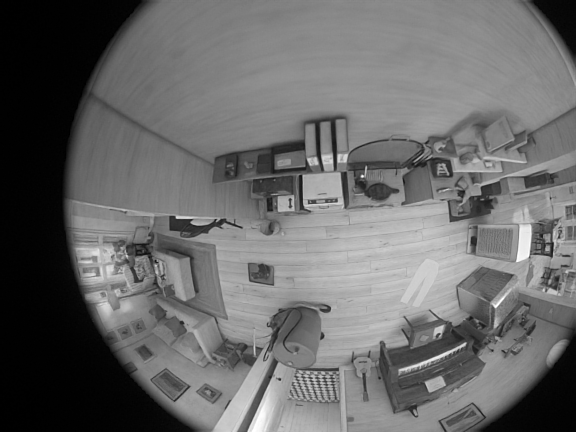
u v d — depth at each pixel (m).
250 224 2.215
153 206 0.521
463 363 0.935
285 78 0.485
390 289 2.079
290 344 1.143
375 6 0.215
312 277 2.108
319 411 1.239
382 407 0.767
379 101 0.663
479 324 1.665
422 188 1.638
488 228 1.744
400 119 0.812
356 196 1.484
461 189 1.382
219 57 0.300
